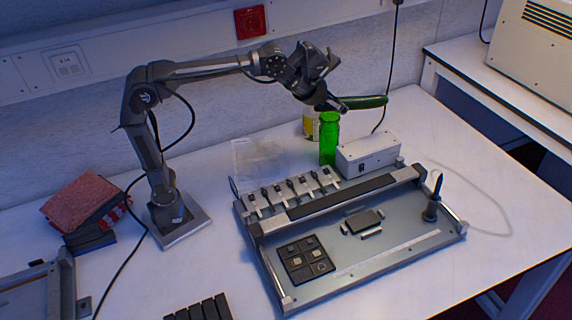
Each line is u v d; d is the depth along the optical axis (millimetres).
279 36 1101
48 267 941
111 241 1039
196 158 1281
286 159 1255
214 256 1002
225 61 820
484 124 1780
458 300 883
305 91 902
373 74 1428
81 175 1153
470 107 1659
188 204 1117
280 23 1076
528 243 981
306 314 878
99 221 1076
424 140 1286
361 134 1326
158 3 991
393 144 1122
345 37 1281
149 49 977
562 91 1089
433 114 1385
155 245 1037
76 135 1116
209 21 994
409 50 1427
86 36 903
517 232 1007
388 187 1029
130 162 1242
